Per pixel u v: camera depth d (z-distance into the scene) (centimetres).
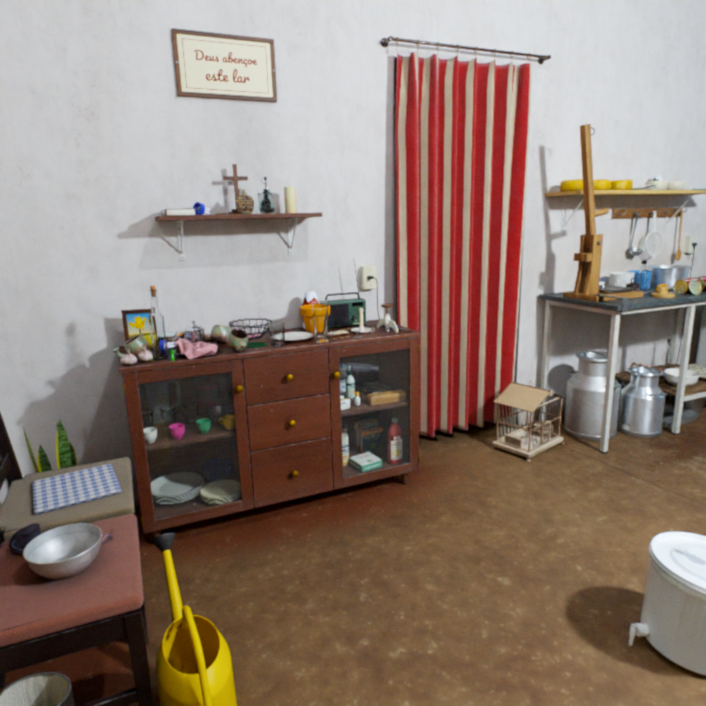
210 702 124.3
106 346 241.1
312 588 198.2
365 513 248.5
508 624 177.8
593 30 309.2
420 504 255.0
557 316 343.8
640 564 206.4
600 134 326.9
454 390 319.8
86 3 211.9
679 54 338.6
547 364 338.3
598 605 185.3
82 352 237.7
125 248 235.8
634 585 194.8
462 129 284.0
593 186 289.7
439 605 187.5
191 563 215.2
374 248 283.1
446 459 302.4
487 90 281.3
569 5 299.4
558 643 169.2
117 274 236.7
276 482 239.5
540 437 303.7
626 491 261.5
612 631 173.5
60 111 215.9
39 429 237.2
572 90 312.1
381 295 290.6
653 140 345.0
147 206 235.8
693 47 342.0
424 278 293.1
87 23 213.4
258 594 195.9
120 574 135.6
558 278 337.5
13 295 222.7
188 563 215.2
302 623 180.9
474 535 228.6
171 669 130.0
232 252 254.4
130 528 156.4
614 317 285.8
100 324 238.2
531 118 305.0
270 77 243.9
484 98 283.3
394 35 263.6
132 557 142.5
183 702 126.4
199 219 226.6
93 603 125.3
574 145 320.9
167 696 129.3
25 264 222.1
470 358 320.1
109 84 220.6
